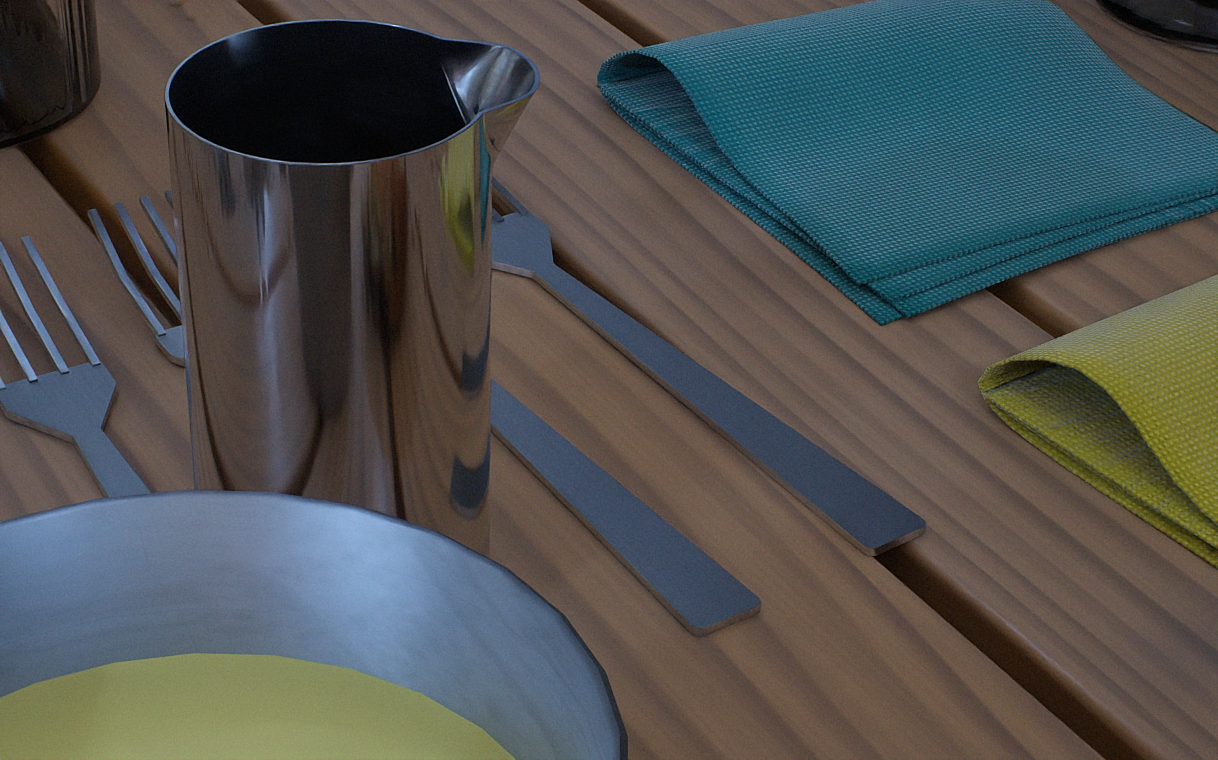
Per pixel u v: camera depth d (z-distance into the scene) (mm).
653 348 545
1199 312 530
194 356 430
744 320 560
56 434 513
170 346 540
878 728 444
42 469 504
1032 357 516
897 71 641
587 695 309
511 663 327
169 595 343
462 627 332
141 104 643
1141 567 486
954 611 482
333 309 409
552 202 605
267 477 430
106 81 654
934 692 453
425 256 410
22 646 338
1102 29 698
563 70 667
